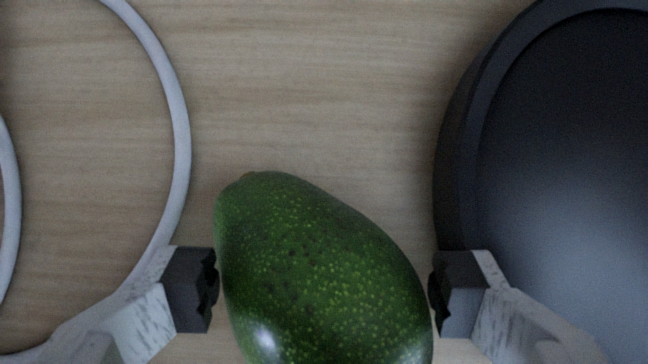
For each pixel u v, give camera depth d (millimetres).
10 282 139
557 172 138
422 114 153
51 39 148
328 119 151
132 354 86
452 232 131
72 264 141
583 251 136
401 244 149
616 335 134
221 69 150
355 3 155
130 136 146
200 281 93
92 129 146
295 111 151
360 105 152
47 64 147
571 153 139
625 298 135
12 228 135
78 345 71
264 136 149
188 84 149
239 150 148
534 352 71
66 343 71
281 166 149
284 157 149
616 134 140
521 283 134
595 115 140
